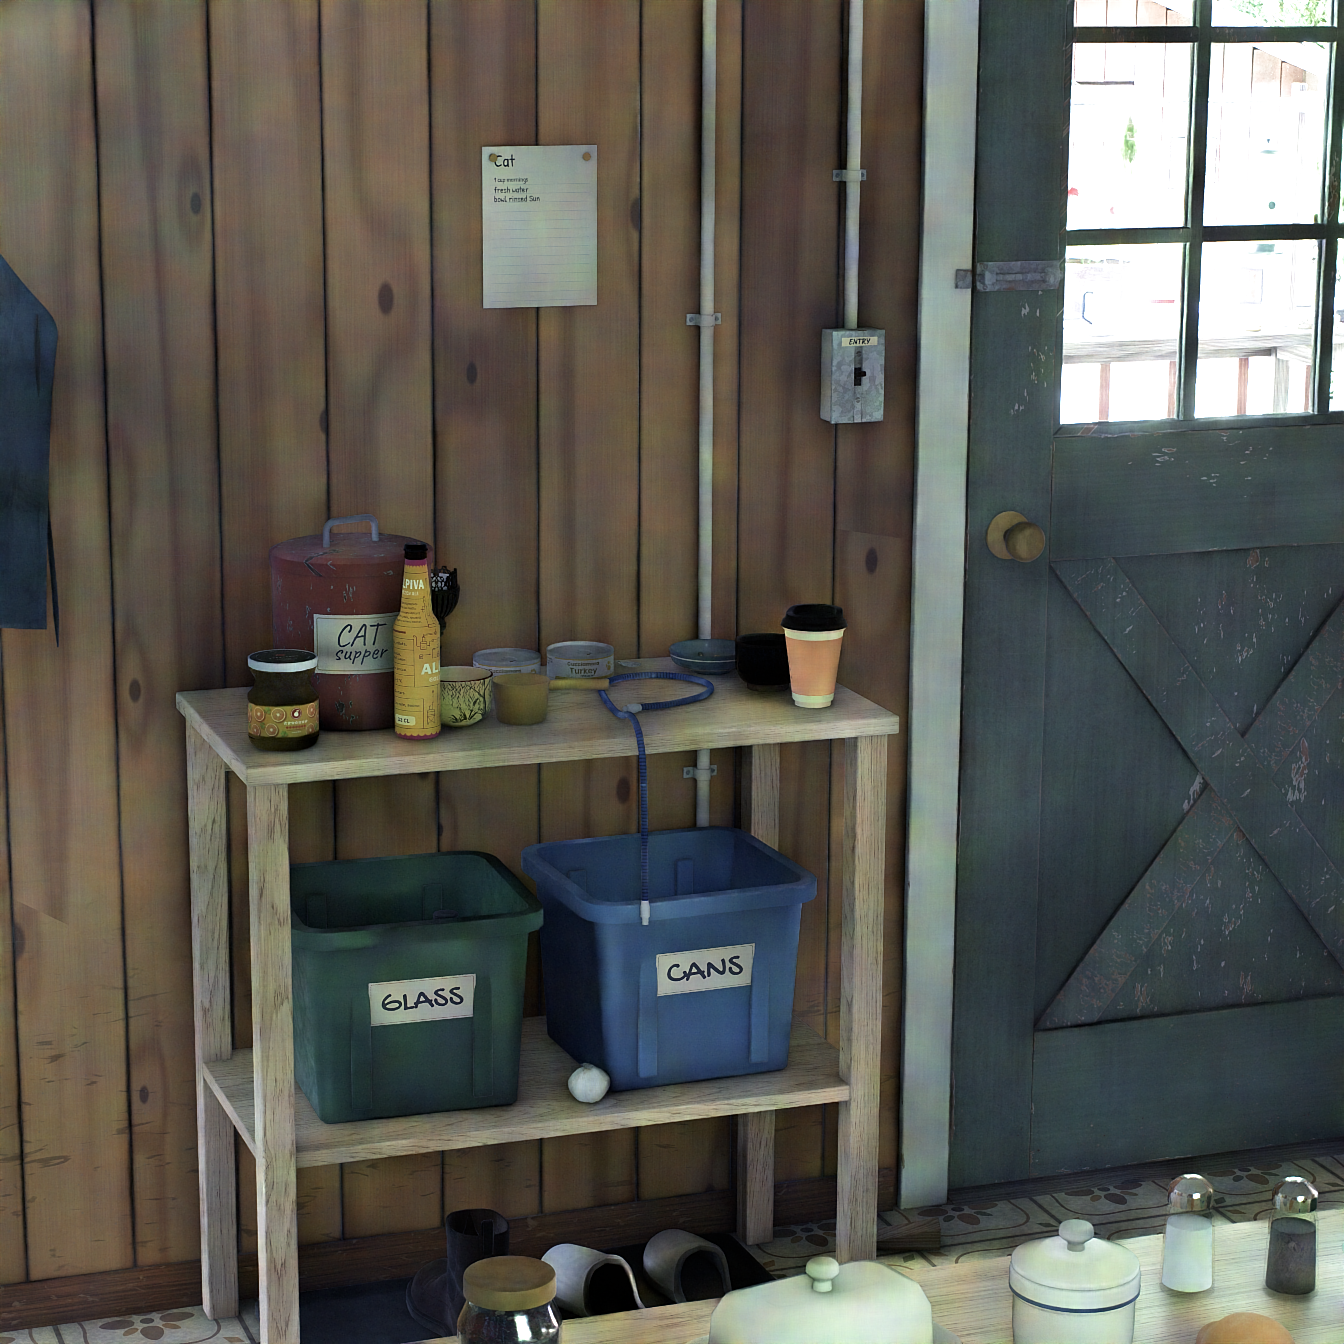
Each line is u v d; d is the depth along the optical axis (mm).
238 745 3678
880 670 4291
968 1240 4362
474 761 3666
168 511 3912
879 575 4261
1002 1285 2366
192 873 3978
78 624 3903
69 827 3953
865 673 4284
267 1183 3702
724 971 3918
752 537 4186
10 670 3886
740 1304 2185
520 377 4030
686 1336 2275
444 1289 4011
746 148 4068
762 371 4141
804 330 4149
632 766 4197
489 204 3965
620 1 3970
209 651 3967
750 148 4070
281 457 3946
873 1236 3998
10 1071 3994
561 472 4075
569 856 4092
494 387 4021
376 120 3897
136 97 3792
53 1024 4000
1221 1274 2388
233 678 3985
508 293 3998
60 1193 4051
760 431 4158
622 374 4076
